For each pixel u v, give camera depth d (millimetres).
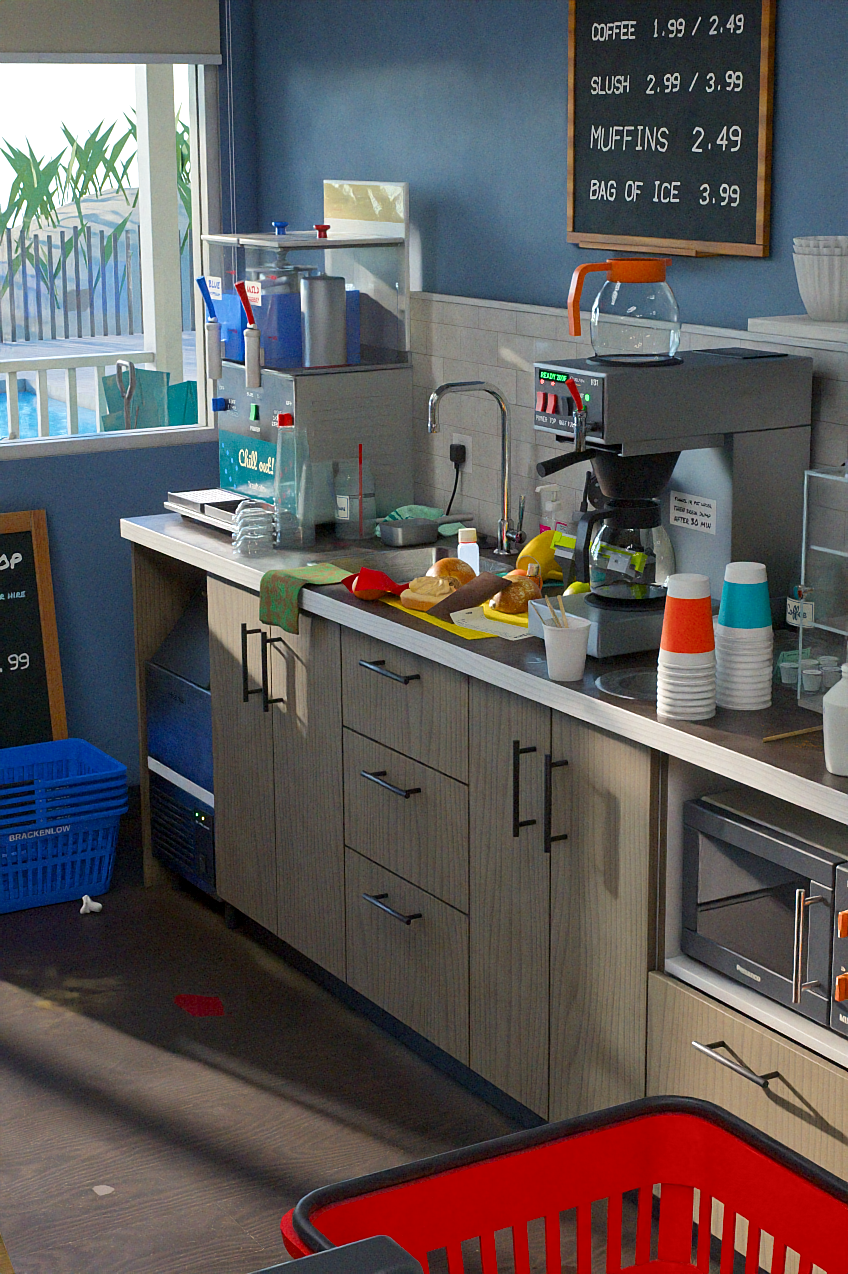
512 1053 3850
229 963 4774
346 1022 4456
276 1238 3594
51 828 5070
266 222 5590
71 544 5547
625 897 3482
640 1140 1457
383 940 4224
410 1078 4192
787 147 3820
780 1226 1387
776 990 3235
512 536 4549
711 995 3508
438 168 4833
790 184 3825
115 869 5383
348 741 4249
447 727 3908
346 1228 1348
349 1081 4181
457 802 3910
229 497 5017
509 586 4035
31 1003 4566
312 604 4257
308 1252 1290
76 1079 4200
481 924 3889
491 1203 1401
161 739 5090
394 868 4149
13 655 5428
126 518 5060
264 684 4450
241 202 5600
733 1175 1427
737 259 3976
